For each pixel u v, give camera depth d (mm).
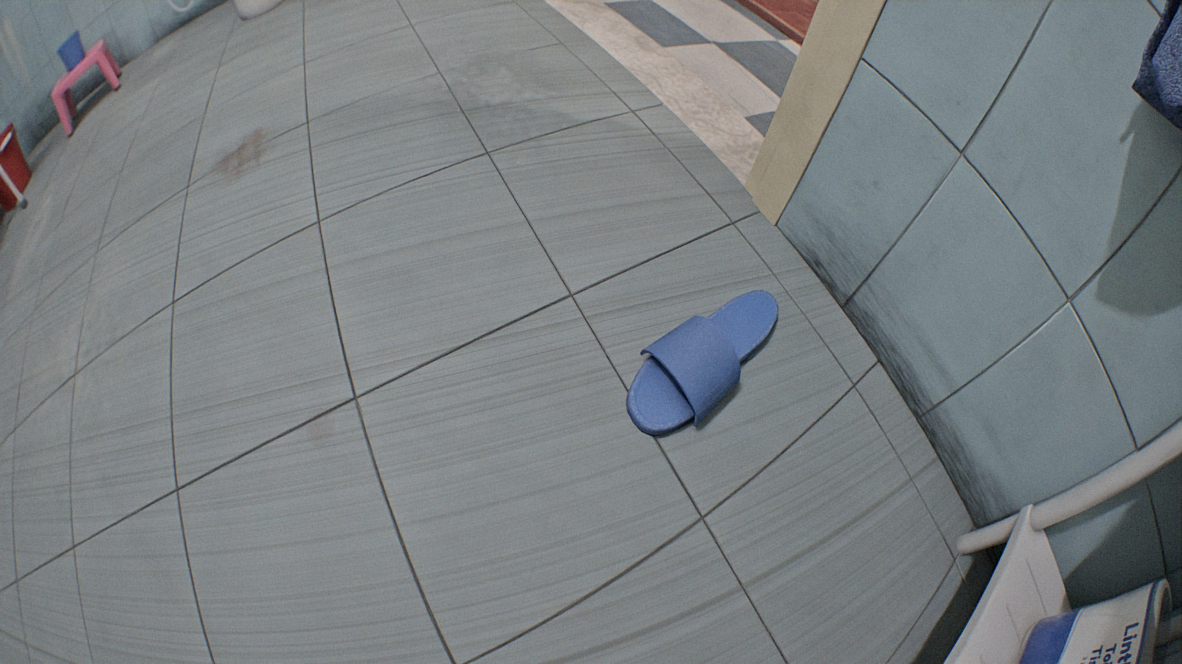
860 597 402
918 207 429
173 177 627
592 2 1066
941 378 467
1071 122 205
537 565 407
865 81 427
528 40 908
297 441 433
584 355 527
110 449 363
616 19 1015
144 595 291
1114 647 100
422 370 496
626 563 415
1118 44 114
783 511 452
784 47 1095
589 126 750
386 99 756
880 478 478
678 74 888
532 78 819
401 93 768
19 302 415
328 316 516
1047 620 222
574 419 487
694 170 718
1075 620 177
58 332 418
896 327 520
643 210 655
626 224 637
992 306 368
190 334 474
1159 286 144
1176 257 116
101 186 612
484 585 391
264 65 843
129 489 348
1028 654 213
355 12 990
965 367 426
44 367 377
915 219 441
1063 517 260
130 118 755
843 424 512
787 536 438
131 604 277
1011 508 378
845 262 571
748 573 416
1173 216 111
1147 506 158
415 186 640
